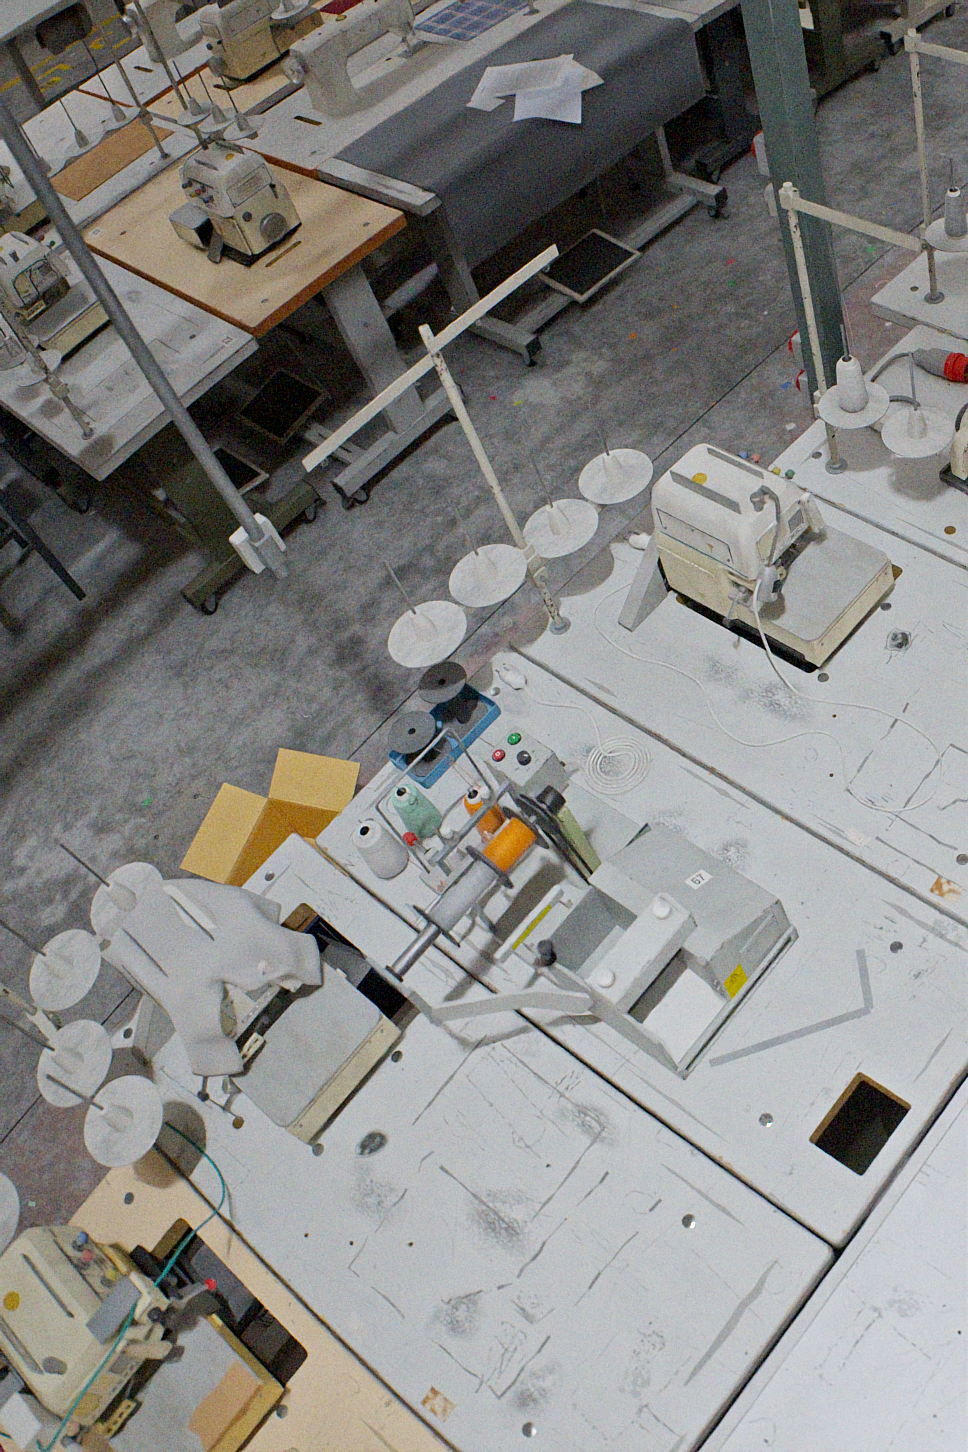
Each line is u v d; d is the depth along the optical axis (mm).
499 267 4381
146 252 3344
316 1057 1840
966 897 2059
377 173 3428
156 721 3342
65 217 1373
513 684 2310
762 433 3803
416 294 4334
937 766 2196
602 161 3773
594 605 2433
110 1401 1491
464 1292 1744
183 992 1682
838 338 2969
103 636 3535
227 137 3293
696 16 3814
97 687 3426
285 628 3497
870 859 2105
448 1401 1657
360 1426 1637
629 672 2340
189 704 3367
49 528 3824
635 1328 1712
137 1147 1658
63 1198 2596
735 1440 1636
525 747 2104
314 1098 1813
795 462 2614
